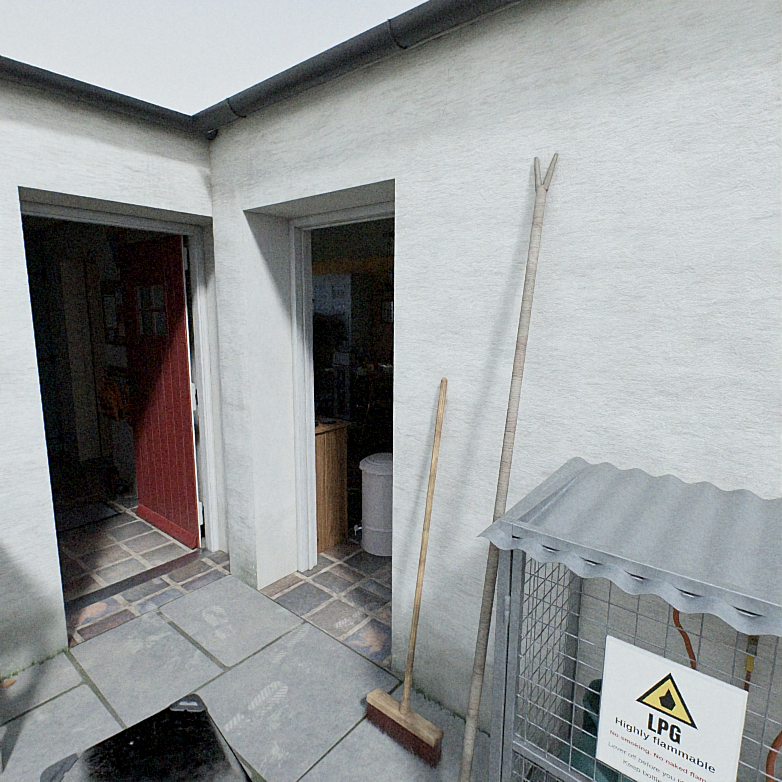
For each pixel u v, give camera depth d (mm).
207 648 2234
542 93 1397
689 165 1195
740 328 1167
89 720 1842
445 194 1638
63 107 1993
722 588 803
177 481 3222
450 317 1683
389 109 1743
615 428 1378
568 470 1364
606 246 1336
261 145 2219
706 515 1098
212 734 1382
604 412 1392
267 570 2738
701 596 826
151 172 2284
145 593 2668
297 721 1842
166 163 2334
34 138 1930
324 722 1839
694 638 1313
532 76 1409
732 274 1166
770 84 1082
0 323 1913
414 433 1847
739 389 1185
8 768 1649
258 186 2270
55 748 1724
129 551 3129
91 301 4821
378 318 7403
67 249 4457
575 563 932
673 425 1285
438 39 1589
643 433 1332
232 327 2546
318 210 2368
